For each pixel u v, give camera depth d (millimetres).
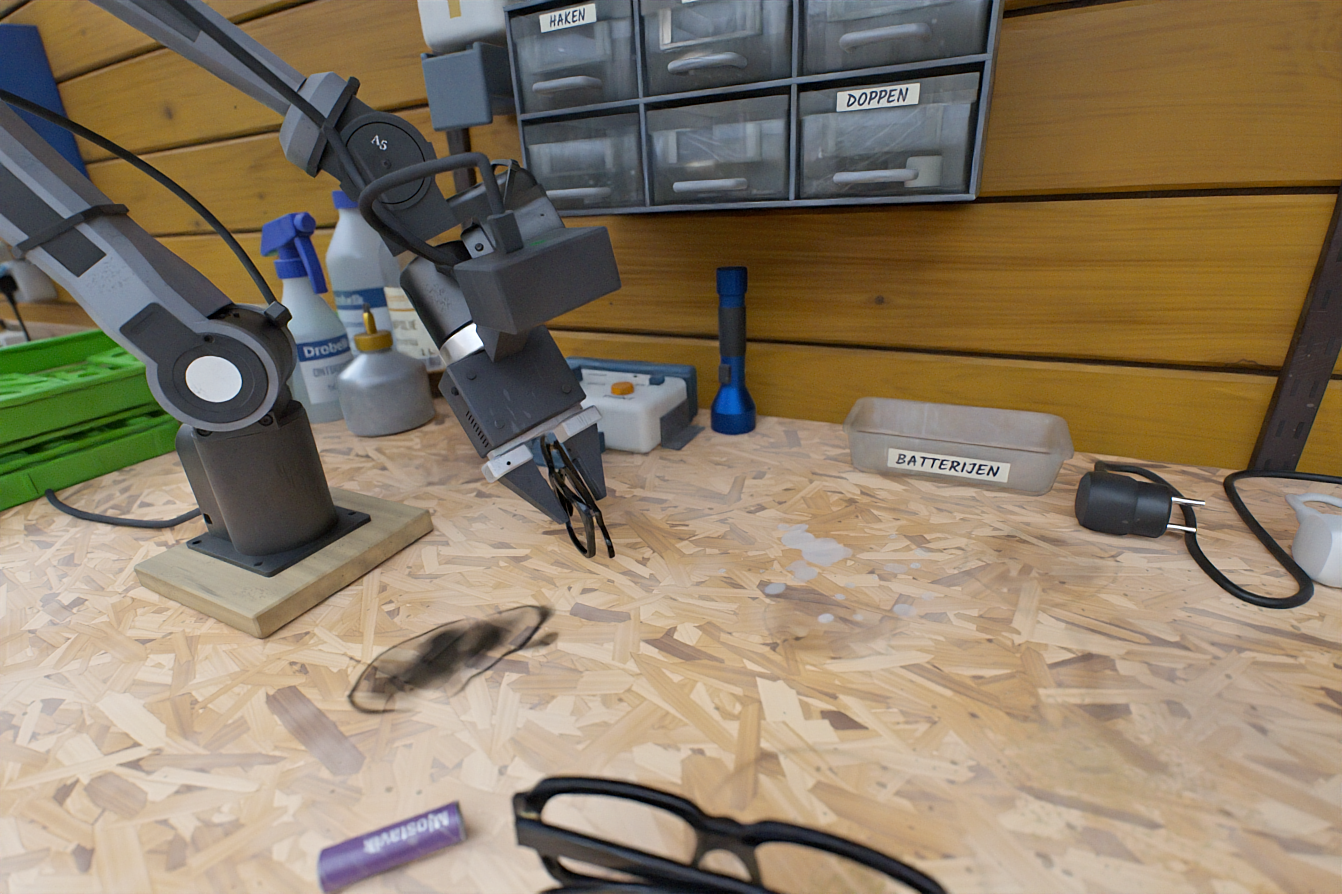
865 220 538
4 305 1471
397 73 702
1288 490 438
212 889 218
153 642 350
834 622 335
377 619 359
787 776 249
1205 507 423
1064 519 419
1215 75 405
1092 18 423
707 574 384
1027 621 326
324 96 324
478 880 217
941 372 557
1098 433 517
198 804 251
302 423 390
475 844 229
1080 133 449
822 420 627
